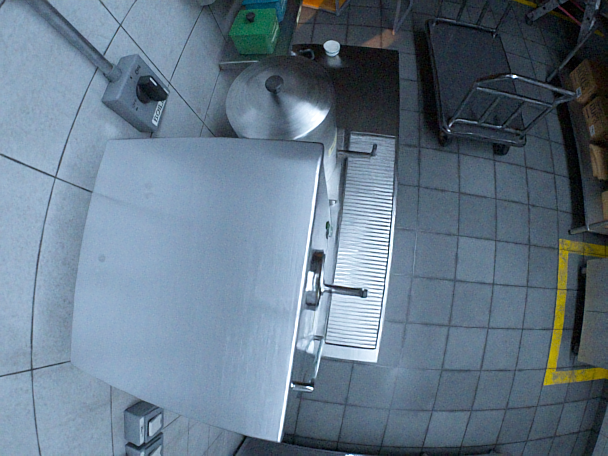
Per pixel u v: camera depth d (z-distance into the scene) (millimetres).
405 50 2060
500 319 1626
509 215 1735
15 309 273
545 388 1465
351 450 1601
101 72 378
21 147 267
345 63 1132
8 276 264
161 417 576
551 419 1399
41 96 279
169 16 505
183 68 616
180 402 304
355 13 2195
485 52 1666
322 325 963
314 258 397
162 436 582
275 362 301
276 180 337
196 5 587
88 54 321
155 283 335
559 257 1622
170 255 338
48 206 330
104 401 447
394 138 1033
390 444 1575
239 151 350
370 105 1082
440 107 1633
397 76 1092
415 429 1573
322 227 500
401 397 1632
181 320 322
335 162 893
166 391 309
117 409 483
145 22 441
